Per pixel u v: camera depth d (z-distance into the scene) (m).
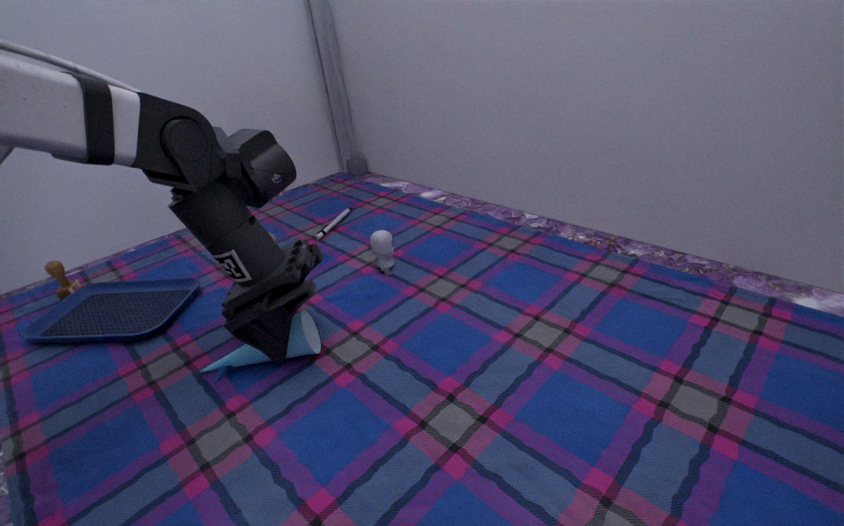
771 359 0.435
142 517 0.353
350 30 0.913
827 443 0.352
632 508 0.323
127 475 0.389
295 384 0.468
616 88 0.591
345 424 0.415
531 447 0.375
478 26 0.697
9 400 0.489
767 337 0.462
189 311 0.614
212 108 0.856
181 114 0.341
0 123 0.262
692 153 0.560
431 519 0.330
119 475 0.390
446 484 0.353
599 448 0.368
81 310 0.632
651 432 0.377
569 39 0.606
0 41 0.318
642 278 0.578
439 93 0.817
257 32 0.873
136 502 0.365
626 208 0.656
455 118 0.816
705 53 0.505
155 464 0.396
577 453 0.366
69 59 0.684
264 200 0.439
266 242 0.429
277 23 0.896
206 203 0.385
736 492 0.326
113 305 0.637
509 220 0.774
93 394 0.485
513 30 0.658
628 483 0.339
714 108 0.522
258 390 0.466
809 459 0.342
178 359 0.524
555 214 0.753
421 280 0.626
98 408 0.465
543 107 0.679
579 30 0.591
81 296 0.663
